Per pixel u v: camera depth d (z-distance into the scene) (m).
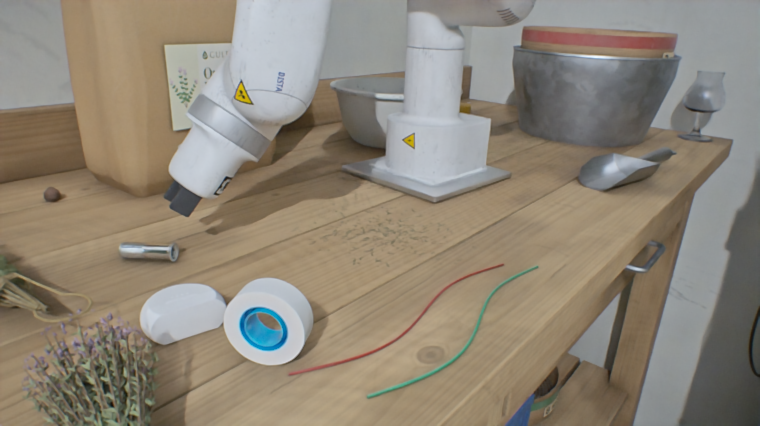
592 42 0.940
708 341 1.296
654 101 0.993
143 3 0.590
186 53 0.634
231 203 0.647
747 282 1.210
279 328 0.404
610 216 0.661
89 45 0.598
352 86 1.029
